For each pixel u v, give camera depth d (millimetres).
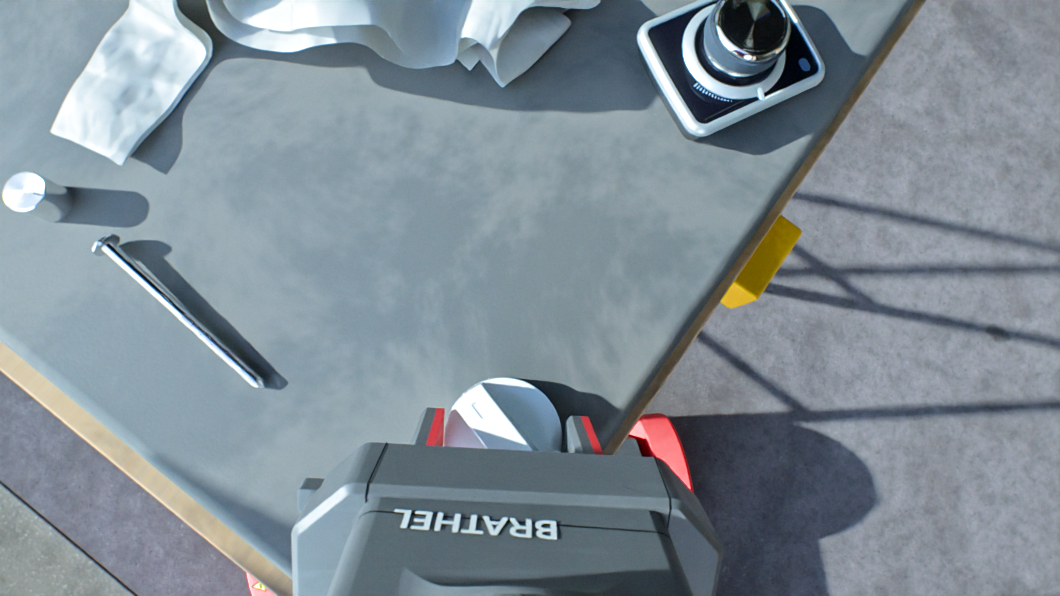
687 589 137
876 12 306
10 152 270
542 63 291
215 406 257
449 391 263
